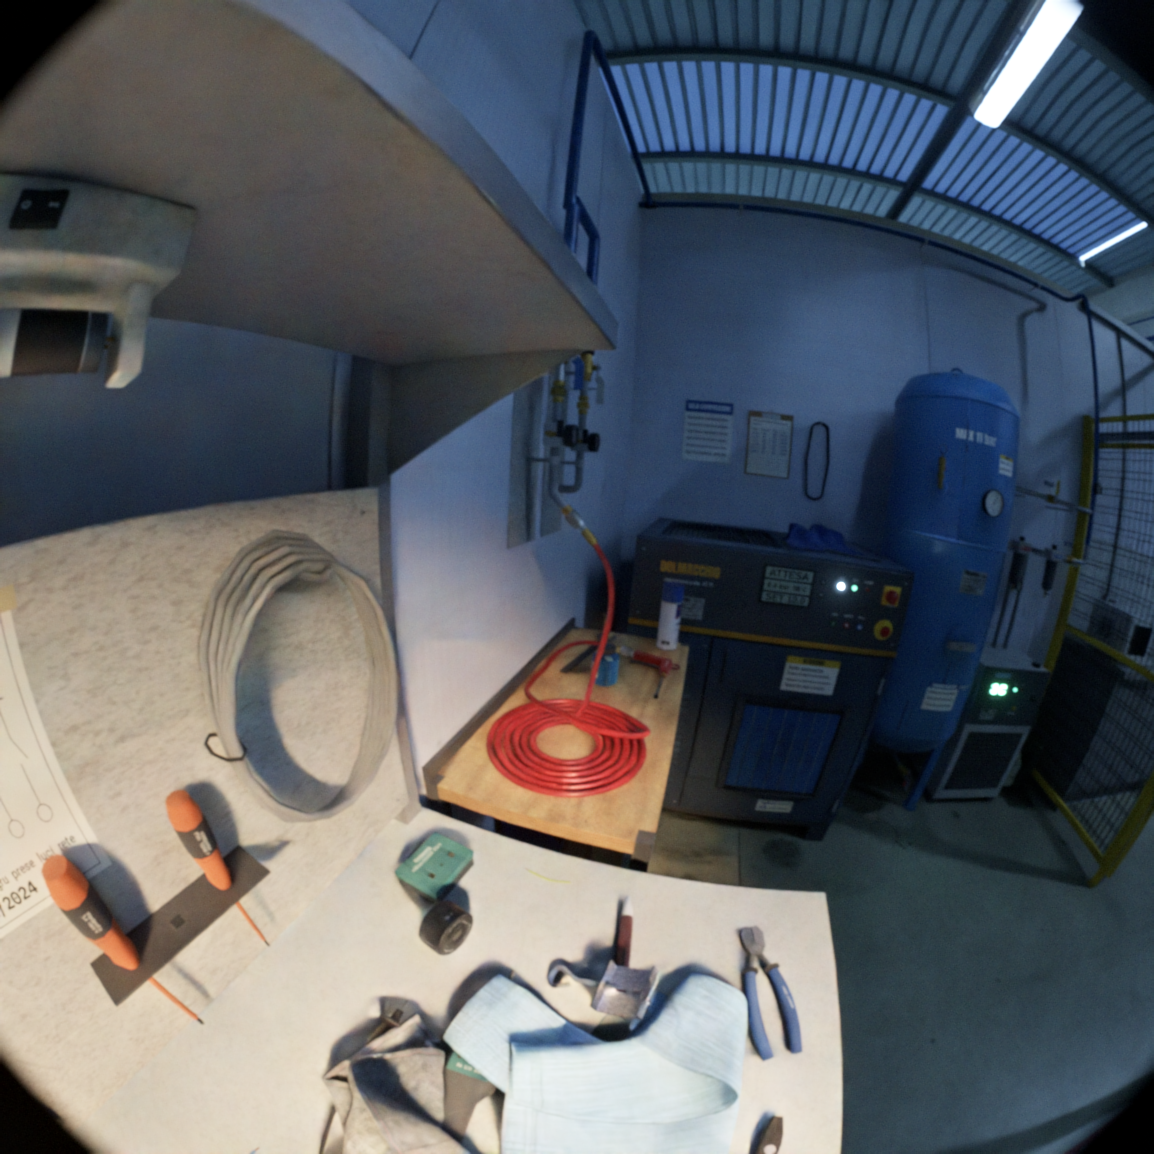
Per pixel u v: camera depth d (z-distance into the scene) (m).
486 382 0.405
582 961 0.372
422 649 0.648
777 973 0.327
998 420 1.044
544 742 0.813
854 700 1.337
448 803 0.692
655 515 2.116
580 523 0.919
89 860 0.114
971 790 1.499
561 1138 0.152
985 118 0.386
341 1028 0.231
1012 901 0.861
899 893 1.131
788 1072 0.206
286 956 0.292
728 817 1.588
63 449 0.138
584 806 0.645
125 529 0.173
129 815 0.160
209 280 0.145
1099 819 0.991
